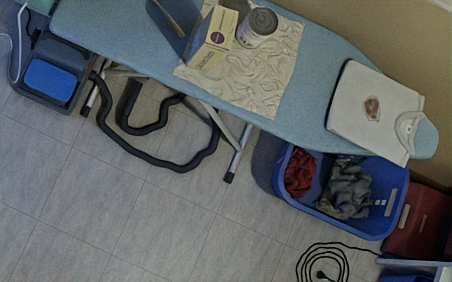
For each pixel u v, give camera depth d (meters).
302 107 1.478
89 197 2.274
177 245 2.223
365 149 1.447
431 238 2.112
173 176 2.288
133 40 1.528
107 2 1.554
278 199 2.257
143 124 2.340
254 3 1.547
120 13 1.546
